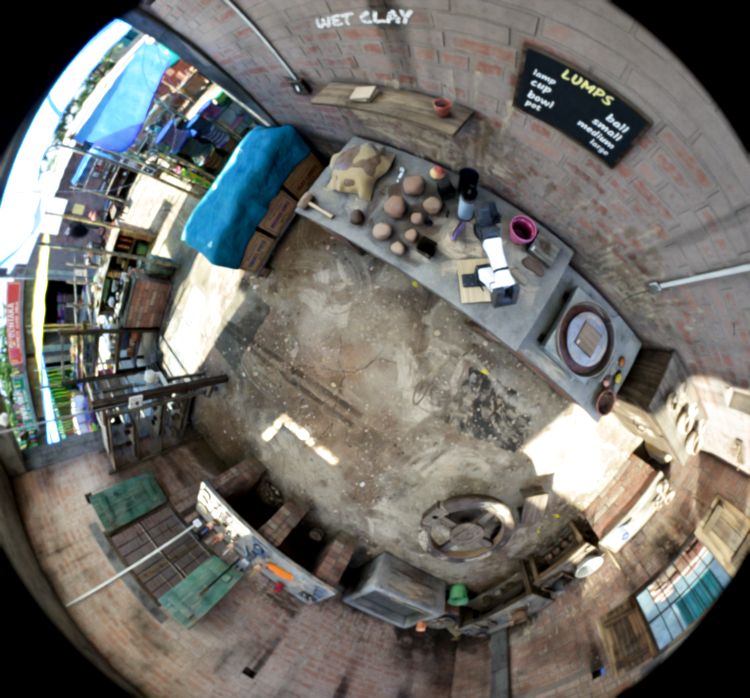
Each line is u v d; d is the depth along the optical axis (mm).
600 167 441
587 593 963
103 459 1402
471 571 2019
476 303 1170
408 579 1965
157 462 2024
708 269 245
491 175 975
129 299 2240
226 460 2771
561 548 1702
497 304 818
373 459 2207
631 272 724
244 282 2451
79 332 1578
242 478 2208
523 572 1658
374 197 1257
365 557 2345
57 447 883
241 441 2643
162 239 2980
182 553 1861
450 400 1993
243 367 2530
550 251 1001
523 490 1822
